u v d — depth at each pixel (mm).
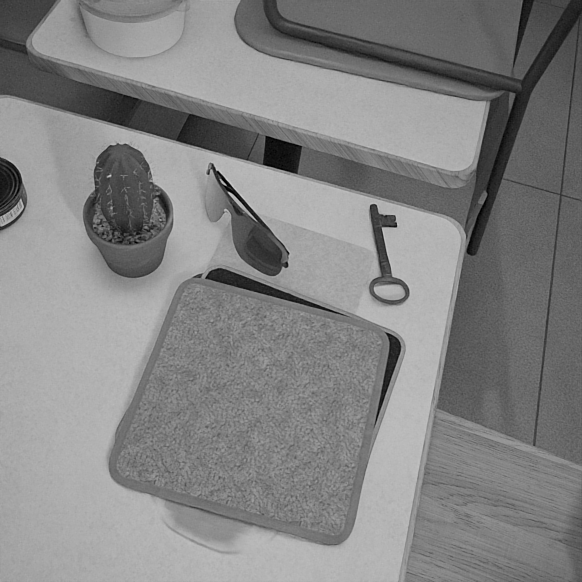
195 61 943
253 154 1863
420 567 906
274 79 937
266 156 1362
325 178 1840
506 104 1209
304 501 638
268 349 713
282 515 629
